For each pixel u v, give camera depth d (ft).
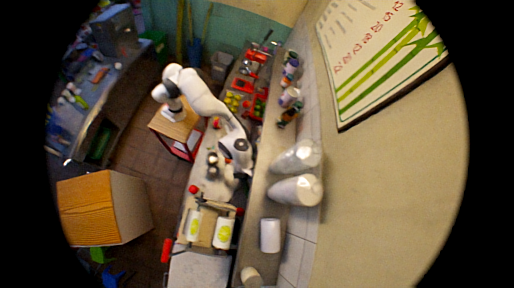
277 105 2.659
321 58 2.275
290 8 4.502
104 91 3.150
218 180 3.388
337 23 1.790
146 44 4.321
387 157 0.852
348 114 1.335
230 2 4.562
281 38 5.951
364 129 1.144
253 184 1.919
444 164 0.405
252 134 4.156
